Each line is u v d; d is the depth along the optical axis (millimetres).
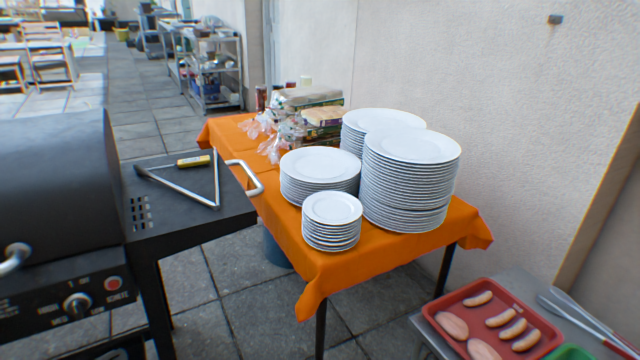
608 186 1110
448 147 1012
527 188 1275
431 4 1497
